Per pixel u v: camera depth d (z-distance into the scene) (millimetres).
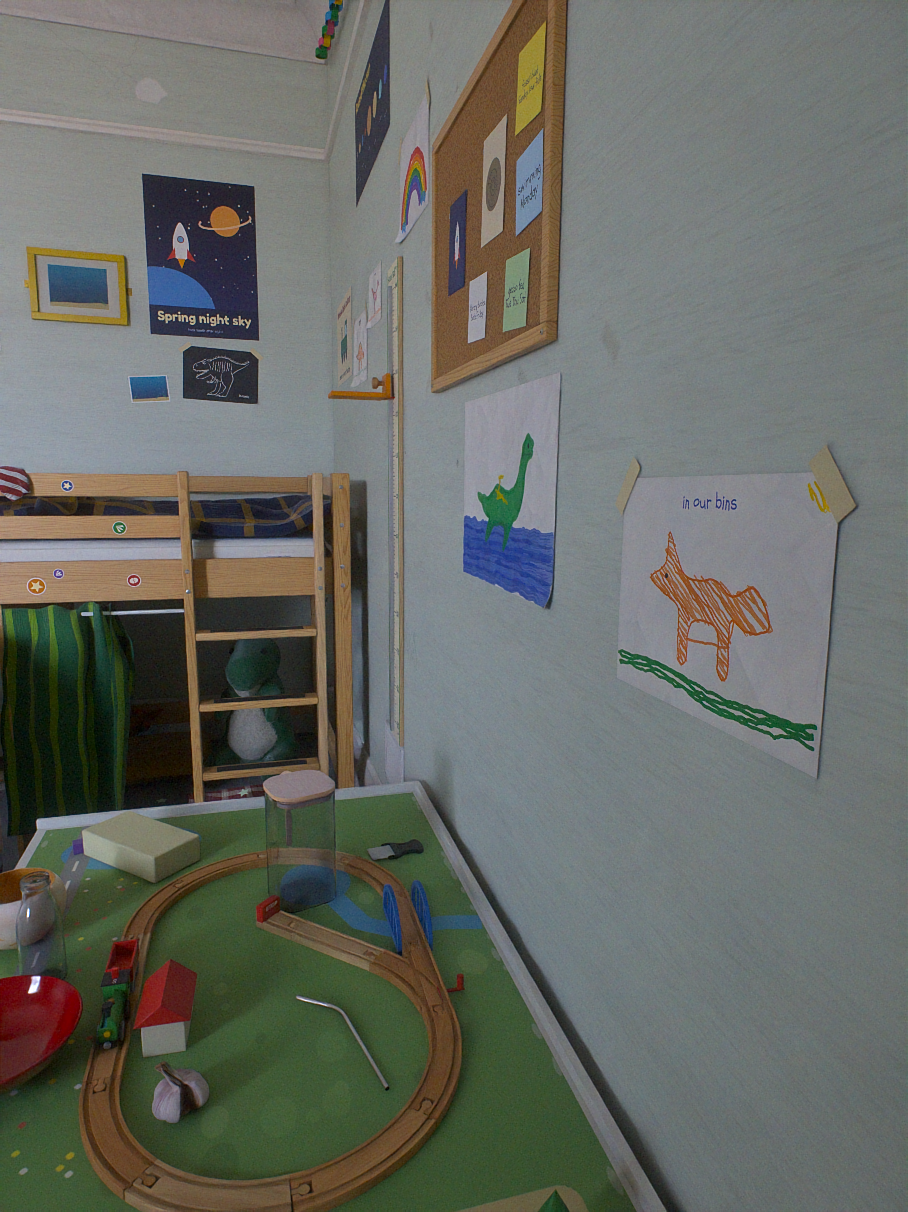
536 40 926
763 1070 595
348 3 2433
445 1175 758
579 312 866
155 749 2926
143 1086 865
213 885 1295
